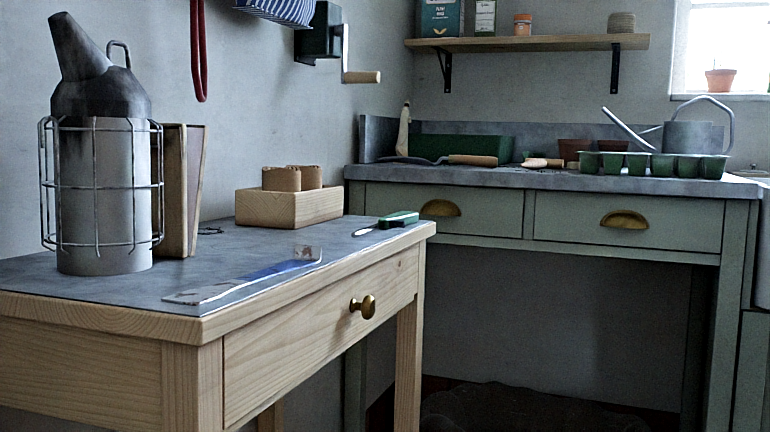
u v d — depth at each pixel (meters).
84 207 0.701
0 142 0.784
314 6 1.326
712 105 1.944
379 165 1.706
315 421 1.673
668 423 2.069
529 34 1.991
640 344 2.078
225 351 0.630
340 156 1.713
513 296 2.201
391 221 1.111
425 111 2.240
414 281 1.198
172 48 1.064
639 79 2.005
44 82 0.837
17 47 0.797
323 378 1.702
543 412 2.050
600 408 1.995
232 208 1.254
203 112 1.151
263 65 1.328
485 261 2.222
